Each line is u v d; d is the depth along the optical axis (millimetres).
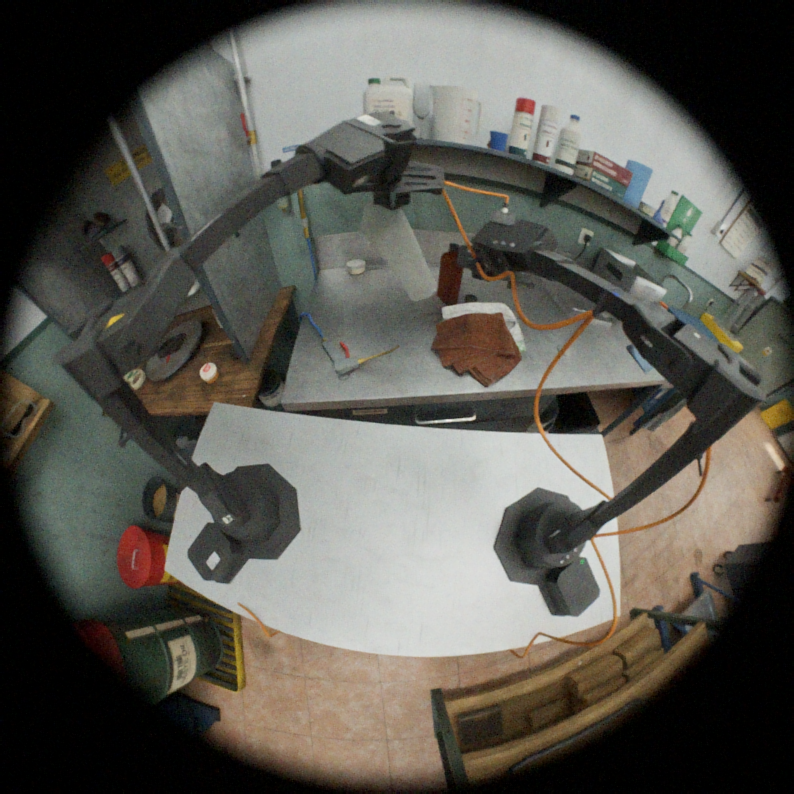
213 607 712
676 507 990
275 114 375
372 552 382
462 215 797
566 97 305
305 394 589
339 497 441
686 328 105
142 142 259
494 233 278
